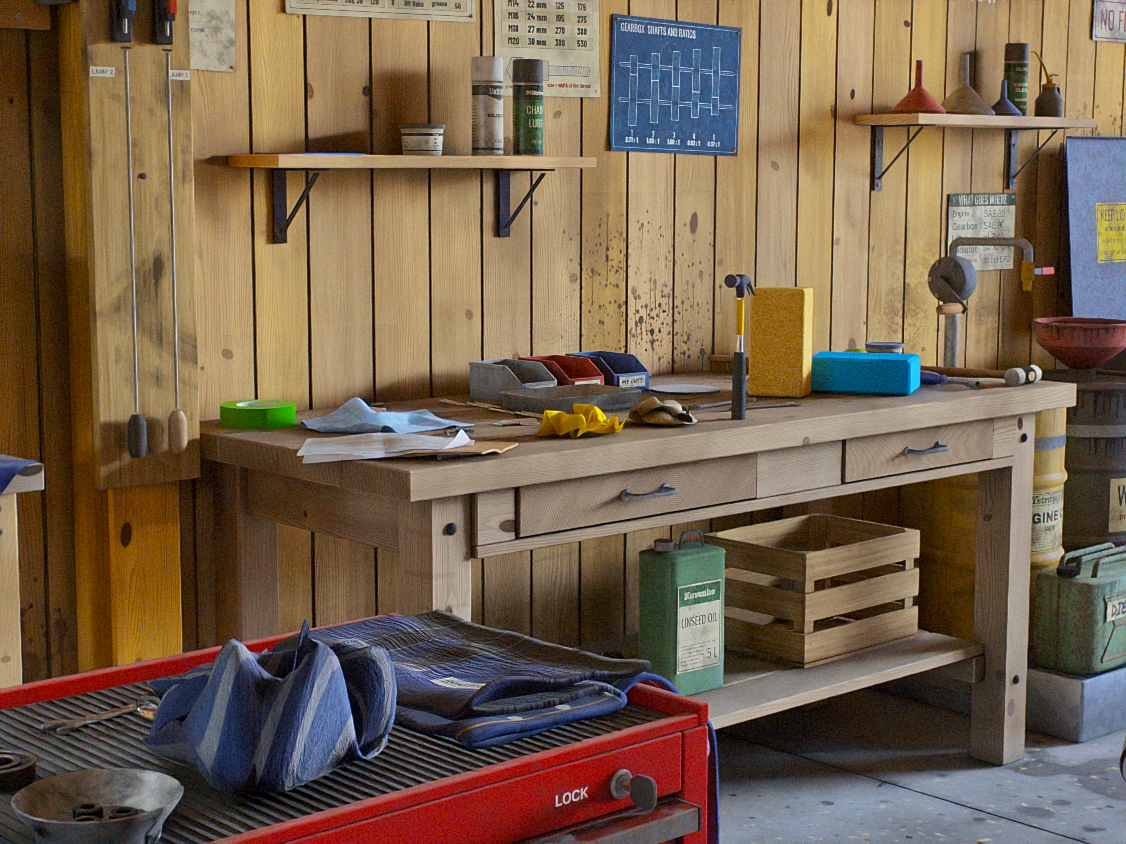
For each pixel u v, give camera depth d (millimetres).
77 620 3482
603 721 1672
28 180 3345
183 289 3385
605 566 4391
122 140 3277
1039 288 5446
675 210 4428
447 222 3978
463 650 1816
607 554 4391
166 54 3292
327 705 1474
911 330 5070
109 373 3304
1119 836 3871
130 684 1794
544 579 4265
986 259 5255
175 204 3358
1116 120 5625
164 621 3452
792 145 4679
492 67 3870
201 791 1484
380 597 3956
